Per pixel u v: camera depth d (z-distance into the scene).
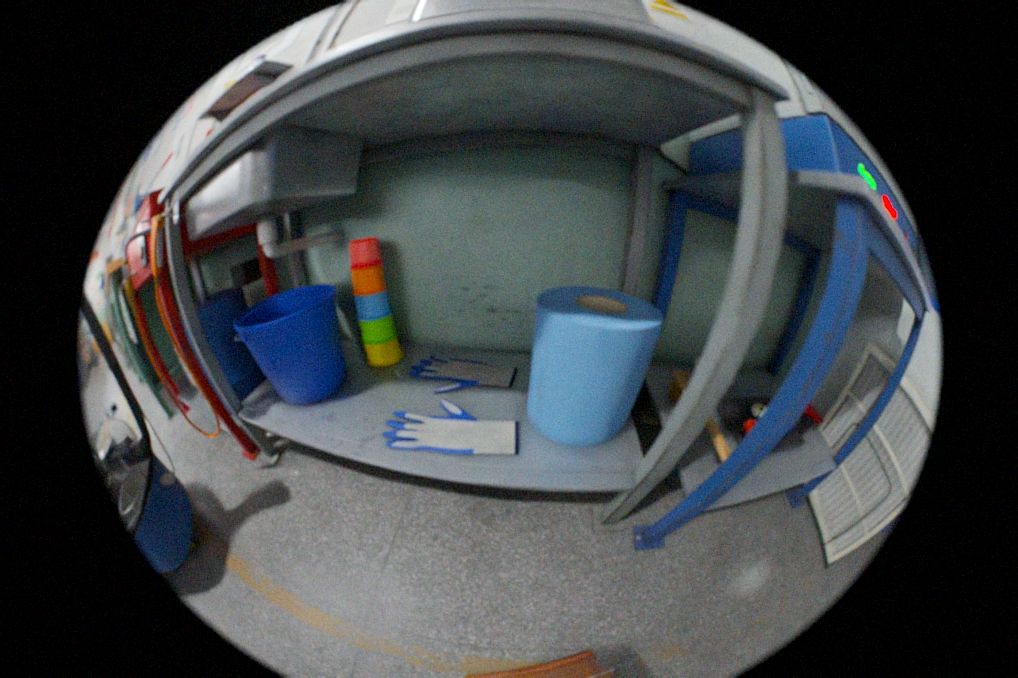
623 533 0.447
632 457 0.426
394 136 0.374
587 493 0.554
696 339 0.673
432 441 0.448
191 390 0.589
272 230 0.354
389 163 0.486
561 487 0.379
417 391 0.579
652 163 0.432
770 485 0.307
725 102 0.087
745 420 0.475
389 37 0.056
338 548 0.371
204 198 0.174
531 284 0.648
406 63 0.093
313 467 0.554
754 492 0.306
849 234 0.076
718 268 0.548
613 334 0.326
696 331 0.659
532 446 0.456
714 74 0.061
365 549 0.387
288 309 0.556
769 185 0.116
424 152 0.448
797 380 0.173
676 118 0.207
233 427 0.472
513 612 0.294
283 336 0.398
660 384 0.616
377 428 0.472
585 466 0.415
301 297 0.565
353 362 0.670
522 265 0.622
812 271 0.426
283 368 0.431
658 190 0.470
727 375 0.230
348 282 0.685
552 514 0.507
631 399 0.418
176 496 0.189
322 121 0.204
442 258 0.629
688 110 0.168
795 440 0.385
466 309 0.704
